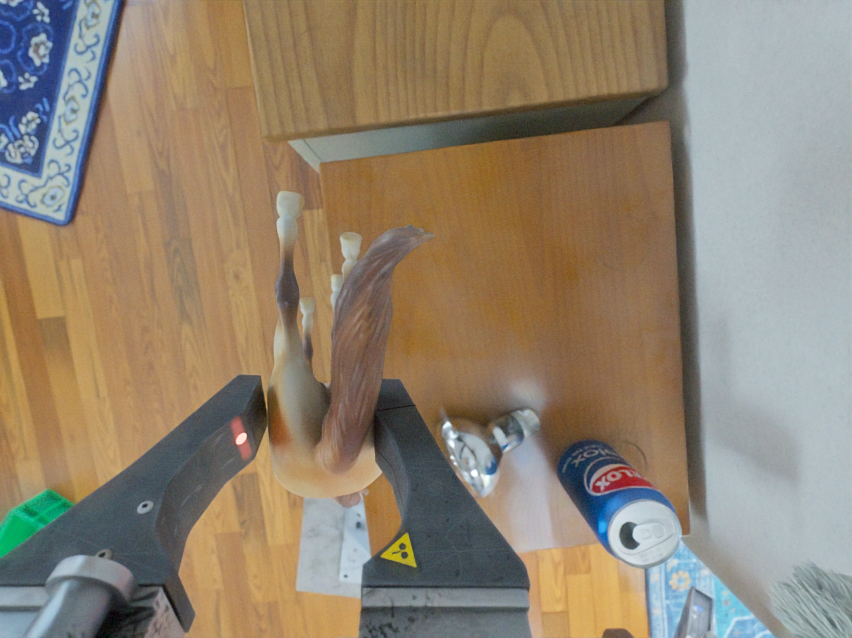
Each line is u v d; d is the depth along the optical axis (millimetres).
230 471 151
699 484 458
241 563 1317
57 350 1254
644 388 431
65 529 108
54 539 106
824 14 269
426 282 423
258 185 1196
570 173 410
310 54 401
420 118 409
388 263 133
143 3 1150
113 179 1200
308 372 174
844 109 264
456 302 424
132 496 117
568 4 394
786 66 300
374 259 133
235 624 1339
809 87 285
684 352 458
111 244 1219
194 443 134
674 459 439
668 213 413
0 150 1185
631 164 408
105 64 1158
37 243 1221
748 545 393
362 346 132
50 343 1252
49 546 104
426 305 425
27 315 1243
